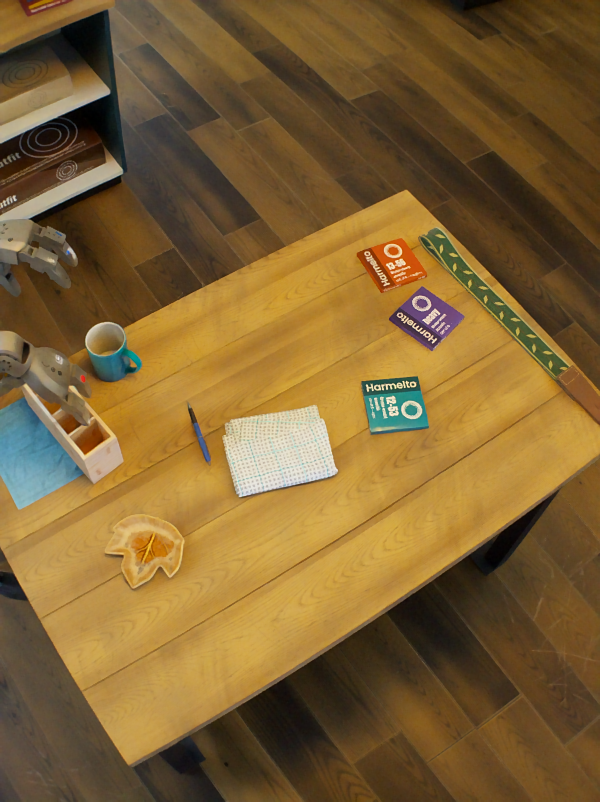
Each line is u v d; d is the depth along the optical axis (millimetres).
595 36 3706
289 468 1529
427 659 2167
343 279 1790
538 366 1701
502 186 3079
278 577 1448
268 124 3188
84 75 2621
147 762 1980
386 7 3681
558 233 2973
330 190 3014
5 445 1547
